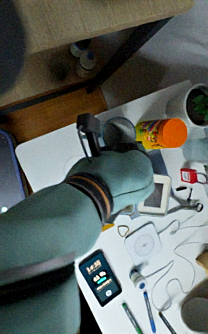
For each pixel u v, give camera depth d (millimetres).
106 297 521
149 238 551
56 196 142
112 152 232
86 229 138
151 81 750
